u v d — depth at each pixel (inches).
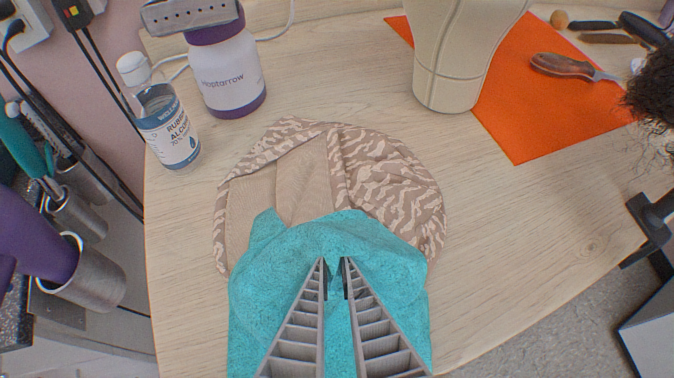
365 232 8.83
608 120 15.53
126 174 26.80
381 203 10.89
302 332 4.49
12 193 9.88
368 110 15.68
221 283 11.10
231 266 11.33
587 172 13.55
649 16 28.42
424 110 15.68
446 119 15.34
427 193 12.17
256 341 9.84
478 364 38.92
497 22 9.47
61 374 19.82
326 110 15.73
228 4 9.33
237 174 13.37
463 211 12.52
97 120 21.05
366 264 7.29
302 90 16.64
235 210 12.64
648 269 44.10
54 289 13.92
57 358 16.20
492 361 38.96
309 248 7.63
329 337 8.38
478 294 10.68
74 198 16.41
